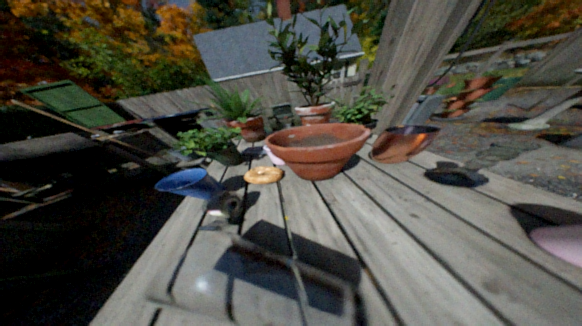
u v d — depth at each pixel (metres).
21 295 0.748
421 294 0.114
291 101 3.044
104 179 1.622
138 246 0.940
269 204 0.237
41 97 2.364
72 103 2.479
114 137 1.158
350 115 0.316
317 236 0.173
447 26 0.263
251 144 0.563
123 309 0.137
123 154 1.149
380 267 0.135
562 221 0.145
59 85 2.254
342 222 0.184
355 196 0.222
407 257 0.138
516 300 0.104
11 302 0.746
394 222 0.173
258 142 0.573
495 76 1.544
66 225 1.040
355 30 0.312
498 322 0.096
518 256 0.132
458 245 0.141
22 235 0.879
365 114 0.303
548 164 1.024
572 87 2.639
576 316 0.094
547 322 0.093
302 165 0.201
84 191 1.907
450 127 1.884
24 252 0.864
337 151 0.156
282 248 0.166
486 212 0.166
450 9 0.245
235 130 0.319
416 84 0.354
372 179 0.253
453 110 1.980
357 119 0.349
